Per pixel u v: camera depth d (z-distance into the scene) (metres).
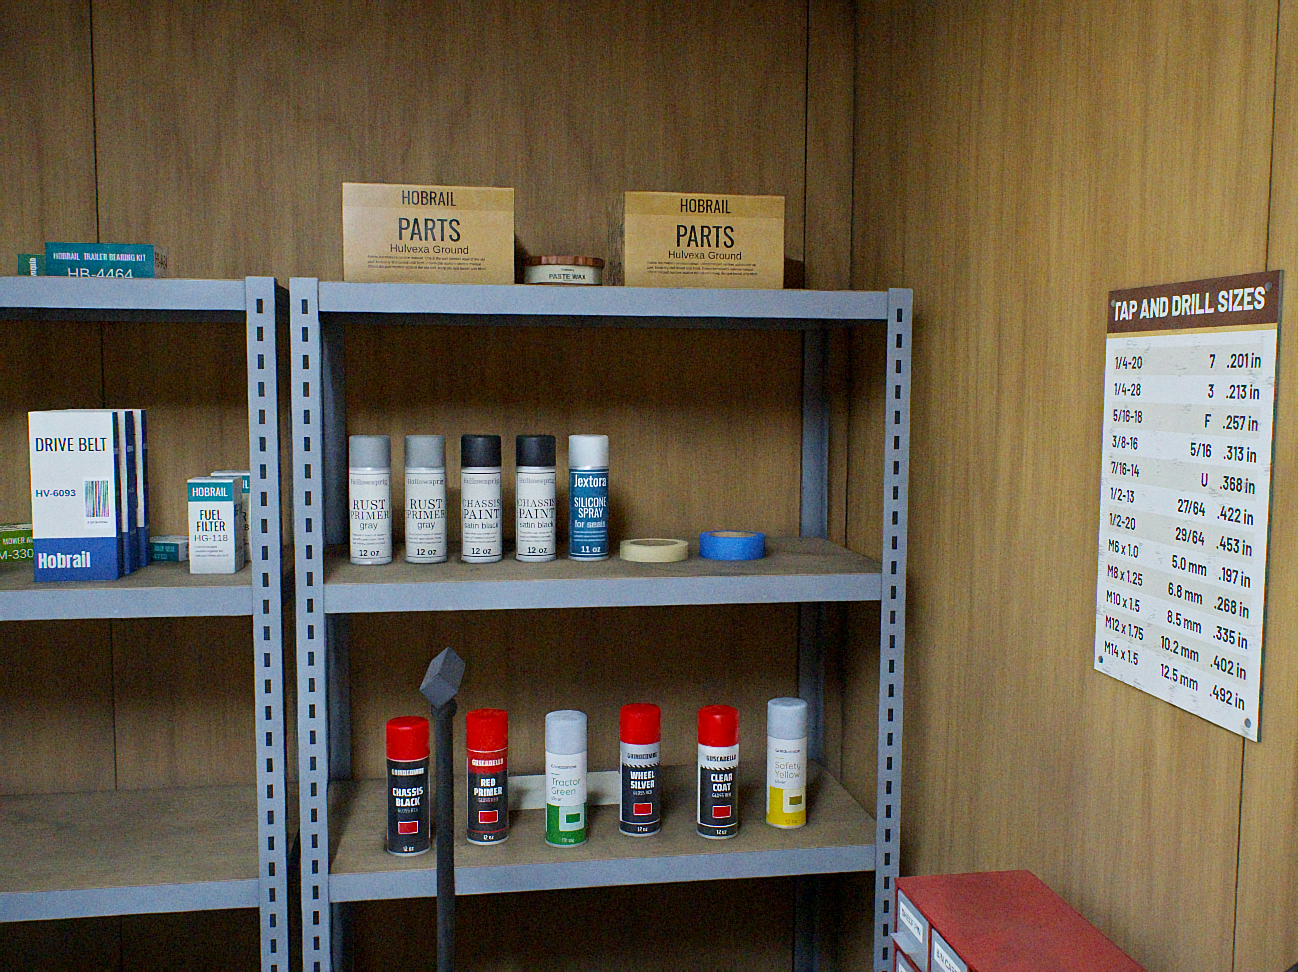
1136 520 1.379
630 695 2.358
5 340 2.129
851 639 2.373
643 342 2.304
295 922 2.295
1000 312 1.723
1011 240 1.688
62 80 2.108
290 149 2.175
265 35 2.153
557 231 2.261
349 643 2.266
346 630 2.257
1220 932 1.243
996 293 1.735
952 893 1.472
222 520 1.886
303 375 1.774
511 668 2.318
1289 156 1.131
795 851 1.958
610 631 2.341
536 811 2.118
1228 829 1.228
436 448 1.994
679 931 2.415
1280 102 1.143
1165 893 1.338
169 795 2.187
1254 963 1.190
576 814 1.956
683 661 2.369
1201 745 1.271
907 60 2.060
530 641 2.319
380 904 2.317
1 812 2.097
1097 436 1.469
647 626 2.352
